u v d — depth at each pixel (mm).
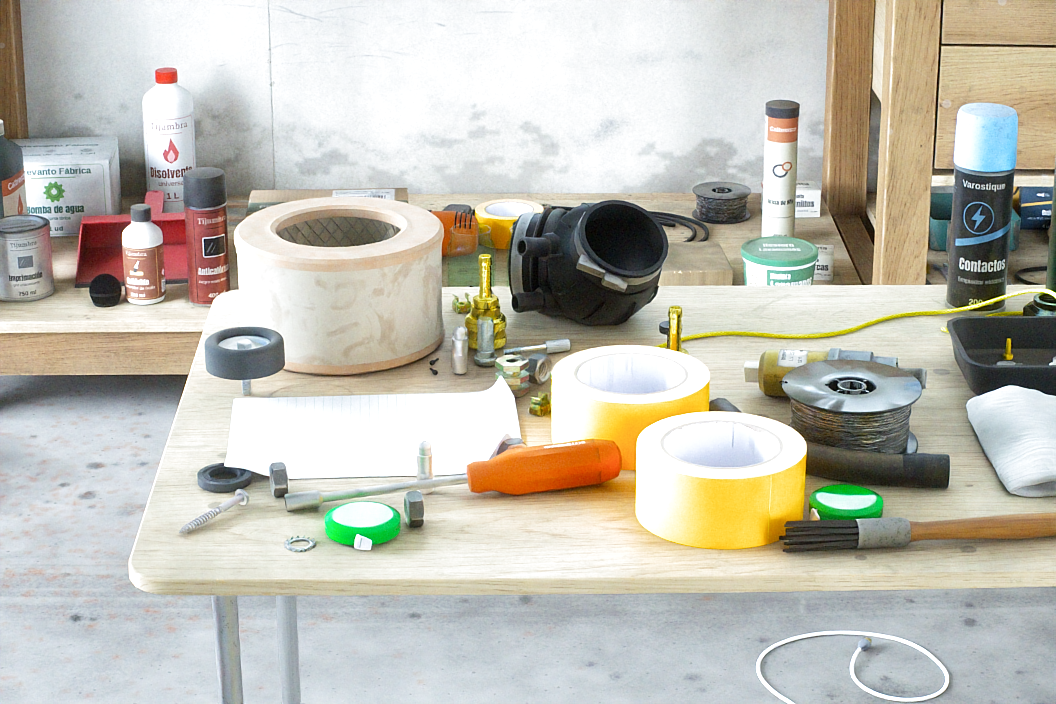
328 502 1551
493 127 4000
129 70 3946
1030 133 3341
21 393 3570
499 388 1722
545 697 2696
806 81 3983
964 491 1569
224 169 4016
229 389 1739
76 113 3972
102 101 3965
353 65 3954
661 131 4010
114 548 3059
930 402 1718
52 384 3606
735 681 2732
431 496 1561
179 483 1578
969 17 3276
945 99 3320
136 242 3441
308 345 1757
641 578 1448
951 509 1542
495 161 4023
